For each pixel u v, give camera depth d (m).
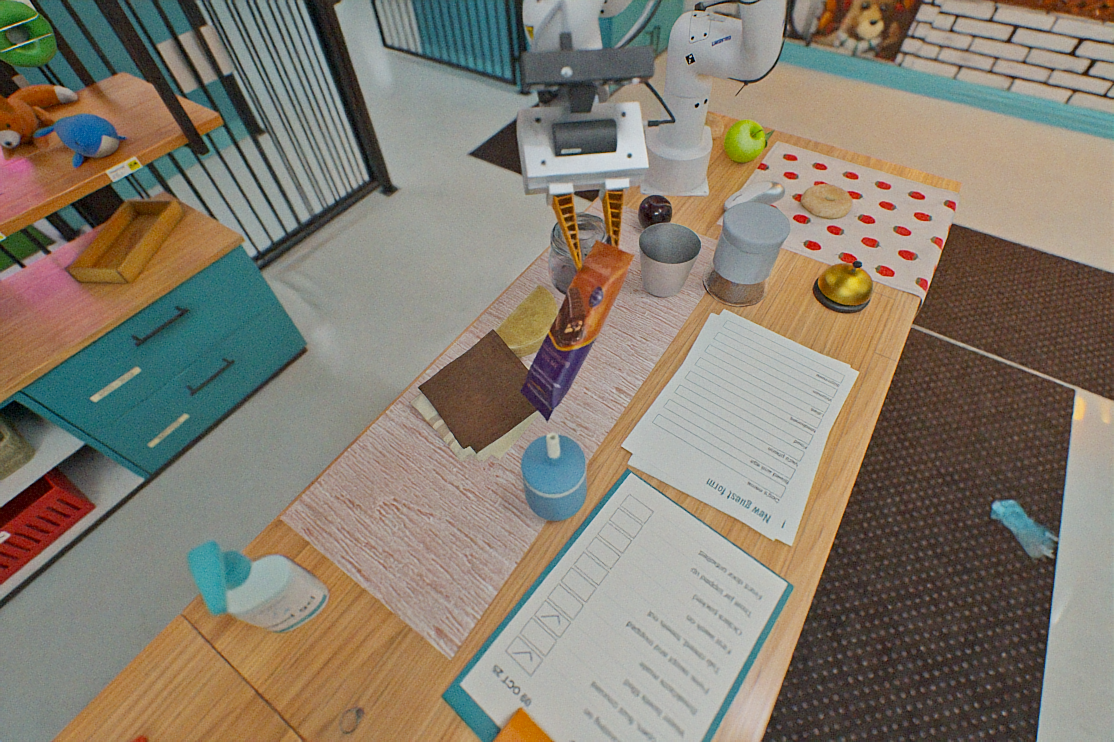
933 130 2.807
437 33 3.167
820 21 3.054
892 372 0.736
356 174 2.696
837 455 0.662
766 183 0.920
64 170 1.165
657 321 0.802
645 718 0.500
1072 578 1.449
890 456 1.678
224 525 1.600
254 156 2.820
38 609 1.468
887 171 1.019
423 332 2.044
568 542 0.602
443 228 2.419
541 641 0.541
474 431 0.679
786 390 0.717
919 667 1.329
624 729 0.495
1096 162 2.598
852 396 0.714
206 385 1.649
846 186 0.992
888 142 2.749
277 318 1.761
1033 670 1.319
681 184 0.969
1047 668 1.323
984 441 1.701
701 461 0.657
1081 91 2.665
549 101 0.545
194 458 1.739
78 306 1.360
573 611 0.558
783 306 0.816
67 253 1.488
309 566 0.597
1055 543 1.504
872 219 0.933
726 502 0.624
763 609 0.554
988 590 1.433
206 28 1.732
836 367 0.738
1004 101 2.844
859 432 0.681
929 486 1.615
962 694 1.293
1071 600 1.416
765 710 0.505
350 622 0.560
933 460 1.666
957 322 2.003
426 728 0.503
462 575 0.585
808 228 0.923
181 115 1.214
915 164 2.626
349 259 2.308
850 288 0.778
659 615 0.553
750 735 0.493
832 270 0.800
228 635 0.556
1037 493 1.593
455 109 3.066
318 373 1.937
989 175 2.557
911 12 2.801
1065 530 1.527
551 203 0.568
